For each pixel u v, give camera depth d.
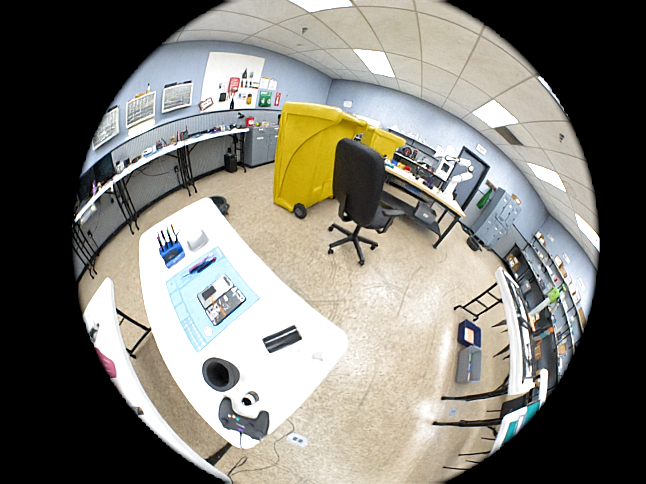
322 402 0.597
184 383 0.148
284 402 0.250
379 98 2.885
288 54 1.353
